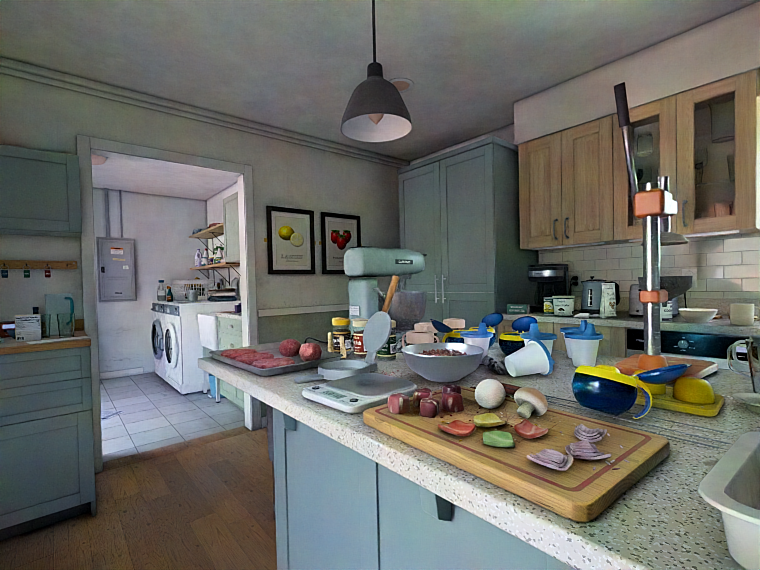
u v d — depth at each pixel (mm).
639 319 2112
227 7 1799
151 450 2735
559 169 2607
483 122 3168
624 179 2315
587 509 366
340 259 3609
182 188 5039
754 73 1883
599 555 334
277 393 832
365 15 1873
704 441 543
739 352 1737
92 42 2034
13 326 2122
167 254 5432
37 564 1637
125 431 3128
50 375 1846
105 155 2549
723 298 2223
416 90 2613
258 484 2238
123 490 2213
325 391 768
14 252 2205
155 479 2330
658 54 2159
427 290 3182
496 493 422
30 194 2048
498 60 2283
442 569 814
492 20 1932
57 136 2325
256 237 3104
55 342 1856
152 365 5314
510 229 2825
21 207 2026
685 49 2069
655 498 406
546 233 2695
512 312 2640
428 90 2617
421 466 495
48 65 2233
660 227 932
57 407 1864
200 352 4217
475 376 938
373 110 1128
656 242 859
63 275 2341
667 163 2153
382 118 1326
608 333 2140
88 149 2405
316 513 1212
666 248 2430
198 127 2827
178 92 2567
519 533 391
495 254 2707
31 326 1934
